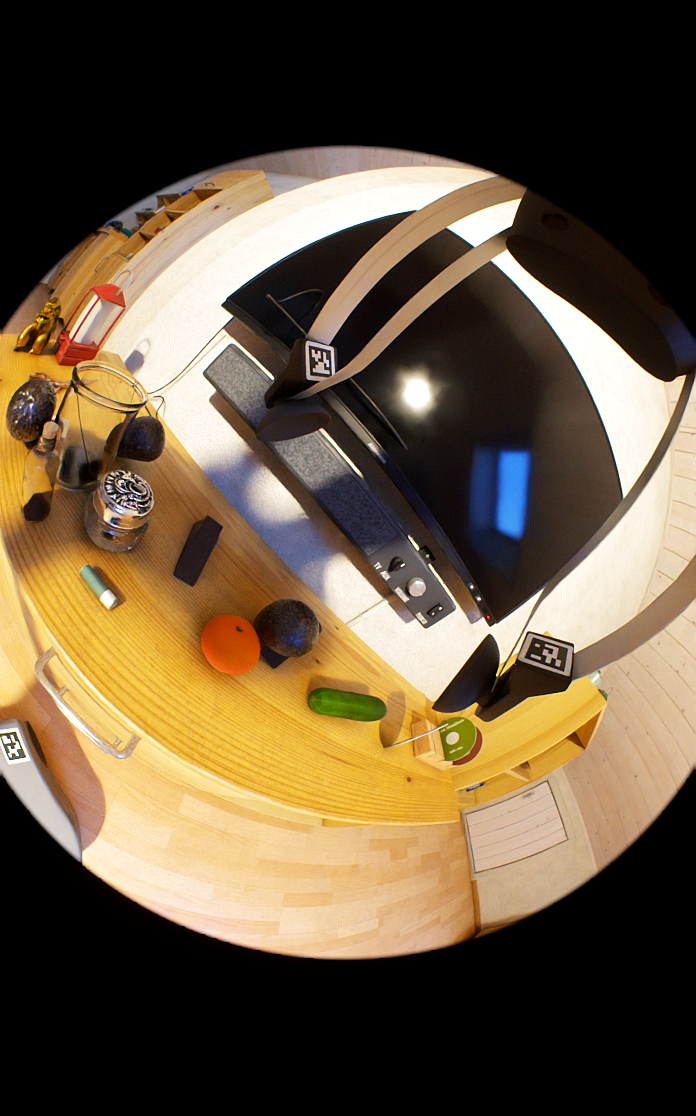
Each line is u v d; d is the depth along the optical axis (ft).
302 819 1.301
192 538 0.924
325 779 0.674
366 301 0.870
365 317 0.918
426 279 0.759
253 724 0.660
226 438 1.435
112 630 0.455
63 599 0.344
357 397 1.113
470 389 1.043
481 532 1.346
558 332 0.880
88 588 0.439
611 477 1.088
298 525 1.646
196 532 0.956
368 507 1.263
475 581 1.468
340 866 1.058
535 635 0.206
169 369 1.204
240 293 0.824
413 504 1.314
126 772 0.737
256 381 1.028
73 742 0.527
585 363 0.934
